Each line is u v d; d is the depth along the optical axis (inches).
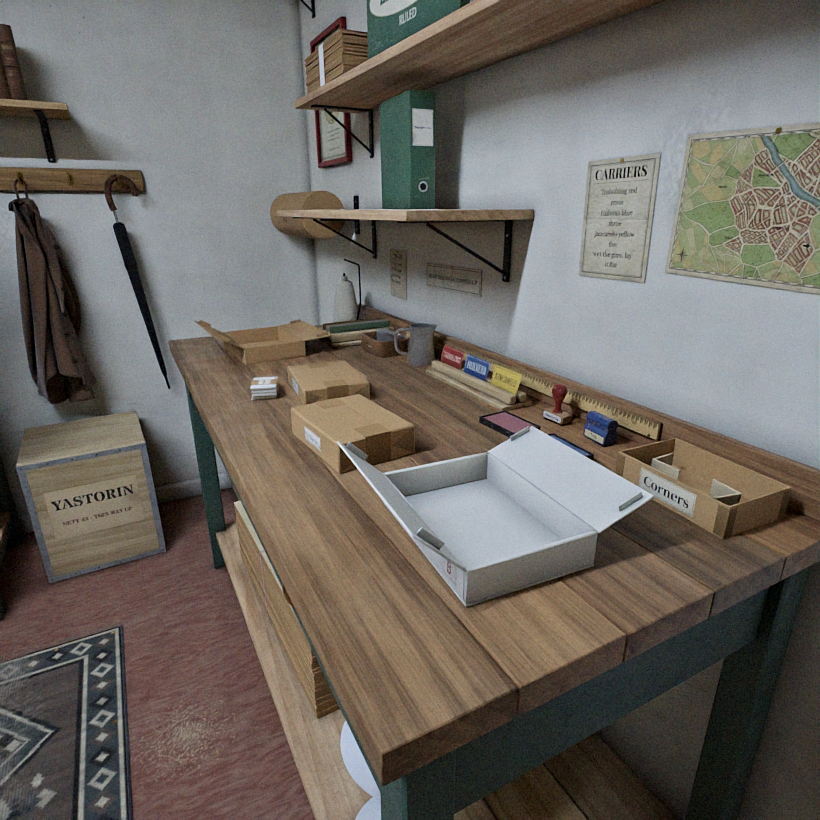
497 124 51.63
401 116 54.21
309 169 98.64
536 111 46.91
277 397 51.73
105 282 89.20
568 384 46.93
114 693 62.82
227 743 57.10
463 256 60.27
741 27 31.55
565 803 45.02
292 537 29.67
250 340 72.02
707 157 34.48
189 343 72.72
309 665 50.90
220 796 51.95
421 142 53.76
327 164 88.48
